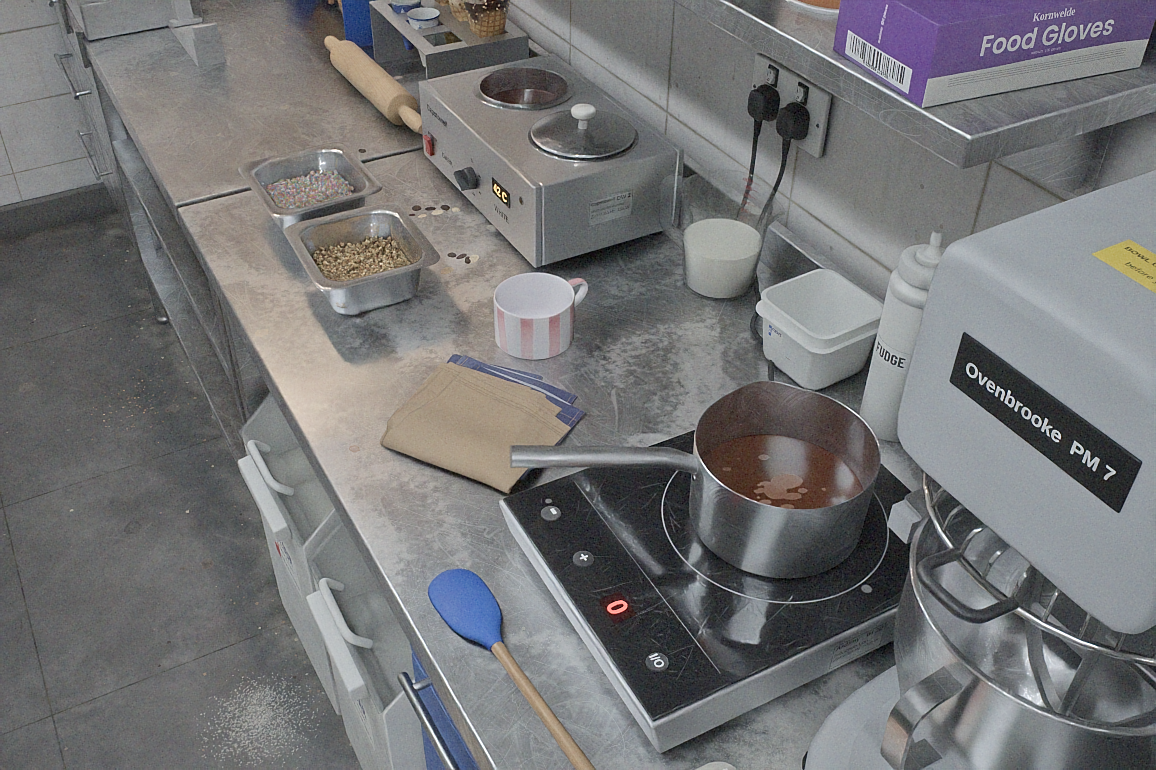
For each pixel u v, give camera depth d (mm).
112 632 2135
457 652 1015
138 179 2442
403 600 1062
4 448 2534
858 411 1290
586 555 1021
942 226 1257
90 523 2357
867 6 864
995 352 573
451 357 1341
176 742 1950
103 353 2817
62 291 3029
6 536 2322
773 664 935
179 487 2447
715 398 1304
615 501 1080
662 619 968
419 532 1131
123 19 2116
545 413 1259
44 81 3059
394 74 2001
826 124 1368
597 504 1076
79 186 3274
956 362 598
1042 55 856
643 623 965
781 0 1010
